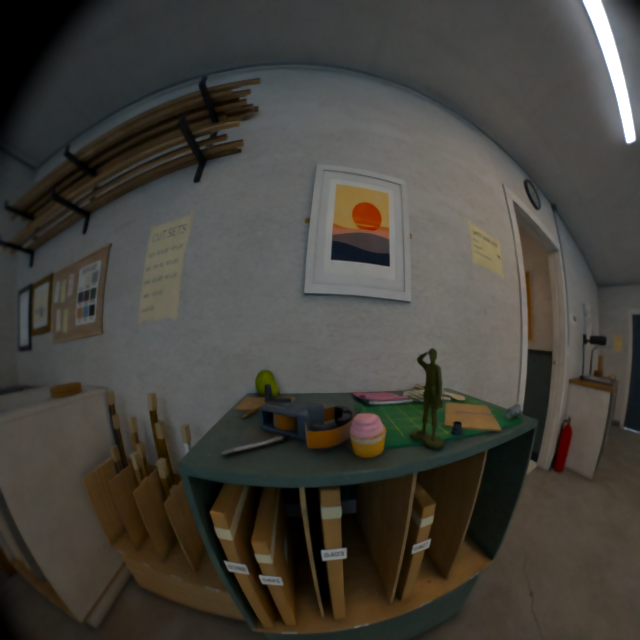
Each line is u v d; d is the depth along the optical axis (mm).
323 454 337
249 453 305
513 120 626
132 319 486
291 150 617
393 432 428
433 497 621
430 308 856
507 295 997
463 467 493
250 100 482
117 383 471
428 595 426
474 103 654
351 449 361
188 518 492
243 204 605
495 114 661
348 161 692
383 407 603
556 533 732
